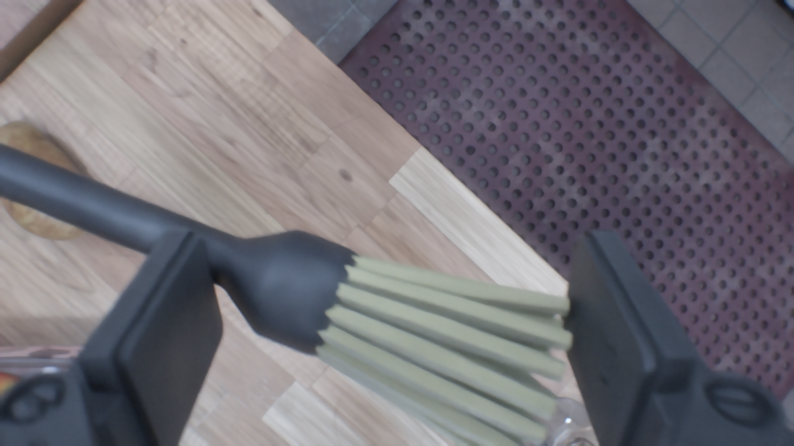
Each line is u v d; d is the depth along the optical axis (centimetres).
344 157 44.8
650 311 8.8
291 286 10.9
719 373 8.0
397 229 45.1
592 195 137.5
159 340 9.3
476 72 136.7
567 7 137.5
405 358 11.6
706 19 142.2
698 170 140.0
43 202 12.0
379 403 44.8
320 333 11.0
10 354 36.9
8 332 42.4
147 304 9.2
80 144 43.1
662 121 140.6
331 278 11.1
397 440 44.9
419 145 45.4
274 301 10.9
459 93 135.6
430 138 134.1
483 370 10.3
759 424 7.4
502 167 135.6
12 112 42.6
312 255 11.3
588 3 138.0
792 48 144.4
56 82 43.0
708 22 142.2
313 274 11.0
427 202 45.4
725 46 142.5
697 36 141.9
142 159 43.5
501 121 135.7
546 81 136.8
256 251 11.5
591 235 11.1
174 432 9.9
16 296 42.5
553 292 46.2
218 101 44.0
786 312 141.6
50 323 42.7
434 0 134.6
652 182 138.9
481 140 136.6
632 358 8.6
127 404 8.6
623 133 138.4
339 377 44.6
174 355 9.9
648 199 138.7
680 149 139.6
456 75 134.9
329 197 44.7
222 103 44.1
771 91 143.5
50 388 7.8
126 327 8.6
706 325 140.4
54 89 42.9
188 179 43.8
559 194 138.1
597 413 10.2
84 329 42.9
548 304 11.2
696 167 140.0
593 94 137.8
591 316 10.5
